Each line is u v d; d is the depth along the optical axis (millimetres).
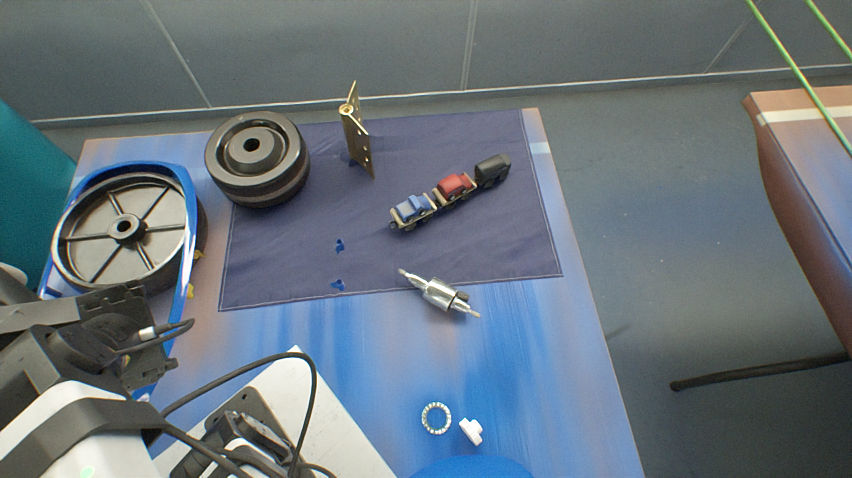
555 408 551
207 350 586
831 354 966
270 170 639
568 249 653
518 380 567
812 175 714
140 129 1730
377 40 1507
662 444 1211
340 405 543
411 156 732
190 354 583
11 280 312
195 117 1741
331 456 517
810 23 1613
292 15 1393
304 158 673
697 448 1206
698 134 1713
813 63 1801
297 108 1748
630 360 1315
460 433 538
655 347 1333
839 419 1239
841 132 745
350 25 1444
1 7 1285
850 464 1187
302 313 609
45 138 1251
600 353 583
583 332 596
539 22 1501
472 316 606
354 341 591
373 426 542
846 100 789
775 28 1619
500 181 709
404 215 632
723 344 1337
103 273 598
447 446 532
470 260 644
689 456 1197
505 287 626
